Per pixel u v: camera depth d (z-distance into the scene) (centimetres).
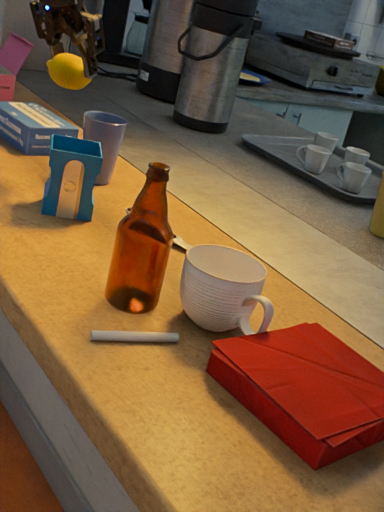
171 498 54.8
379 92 332.0
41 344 72.4
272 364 70.7
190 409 66.2
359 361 75.6
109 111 171.7
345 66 292.9
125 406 64.2
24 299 77.9
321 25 341.3
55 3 99.1
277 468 61.2
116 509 149.1
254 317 87.0
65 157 97.6
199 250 83.5
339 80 294.7
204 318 78.6
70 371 67.5
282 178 151.5
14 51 146.4
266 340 75.1
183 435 62.3
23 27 190.2
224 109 174.0
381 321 94.8
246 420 66.6
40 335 72.6
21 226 96.0
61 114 158.0
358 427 64.2
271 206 131.0
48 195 100.2
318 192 147.8
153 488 55.7
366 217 139.0
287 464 62.0
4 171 114.7
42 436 177.3
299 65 287.5
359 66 297.7
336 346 77.6
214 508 54.9
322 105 280.0
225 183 137.9
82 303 80.1
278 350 73.6
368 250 120.7
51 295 80.2
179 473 57.6
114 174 126.7
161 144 154.1
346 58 297.8
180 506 54.2
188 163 145.0
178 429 62.9
